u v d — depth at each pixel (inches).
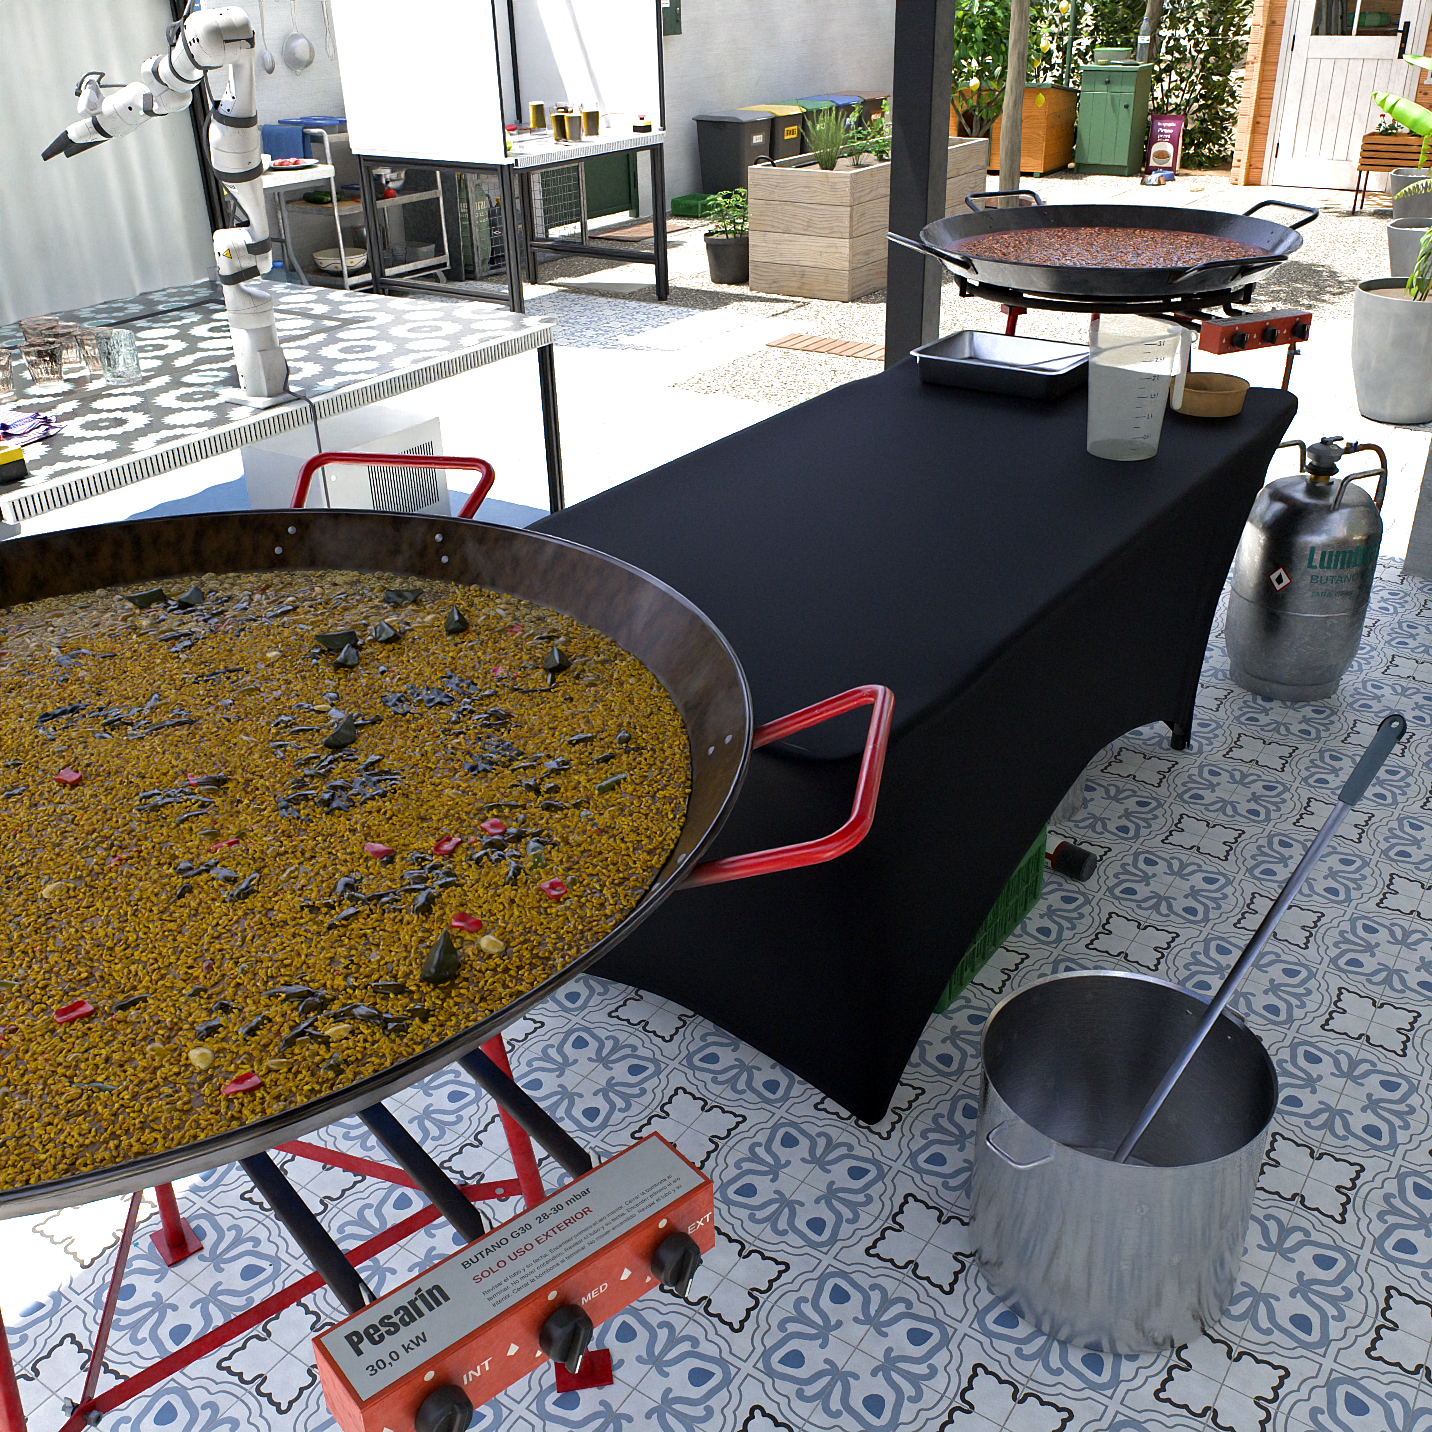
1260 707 129.54
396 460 72.76
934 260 159.52
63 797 50.09
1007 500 93.68
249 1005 40.05
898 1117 84.82
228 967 41.65
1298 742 123.68
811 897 73.21
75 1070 38.02
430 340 135.95
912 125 152.20
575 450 202.33
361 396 122.25
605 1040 91.45
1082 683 88.69
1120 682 96.39
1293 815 113.32
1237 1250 69.67
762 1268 75.25
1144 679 101.77
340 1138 84.29
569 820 48.39
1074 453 102.14
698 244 346.48
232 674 59.06
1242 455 103.19
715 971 82.69
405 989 40.62
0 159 142.25
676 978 85.97
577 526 91.03
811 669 72.08
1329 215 365.13
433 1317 33.21
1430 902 102.68
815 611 78.46
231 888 45.04
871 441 105.71
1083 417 109.97
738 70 405.66
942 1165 81.38
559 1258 34.64
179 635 62.72
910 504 93.41
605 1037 91.70
